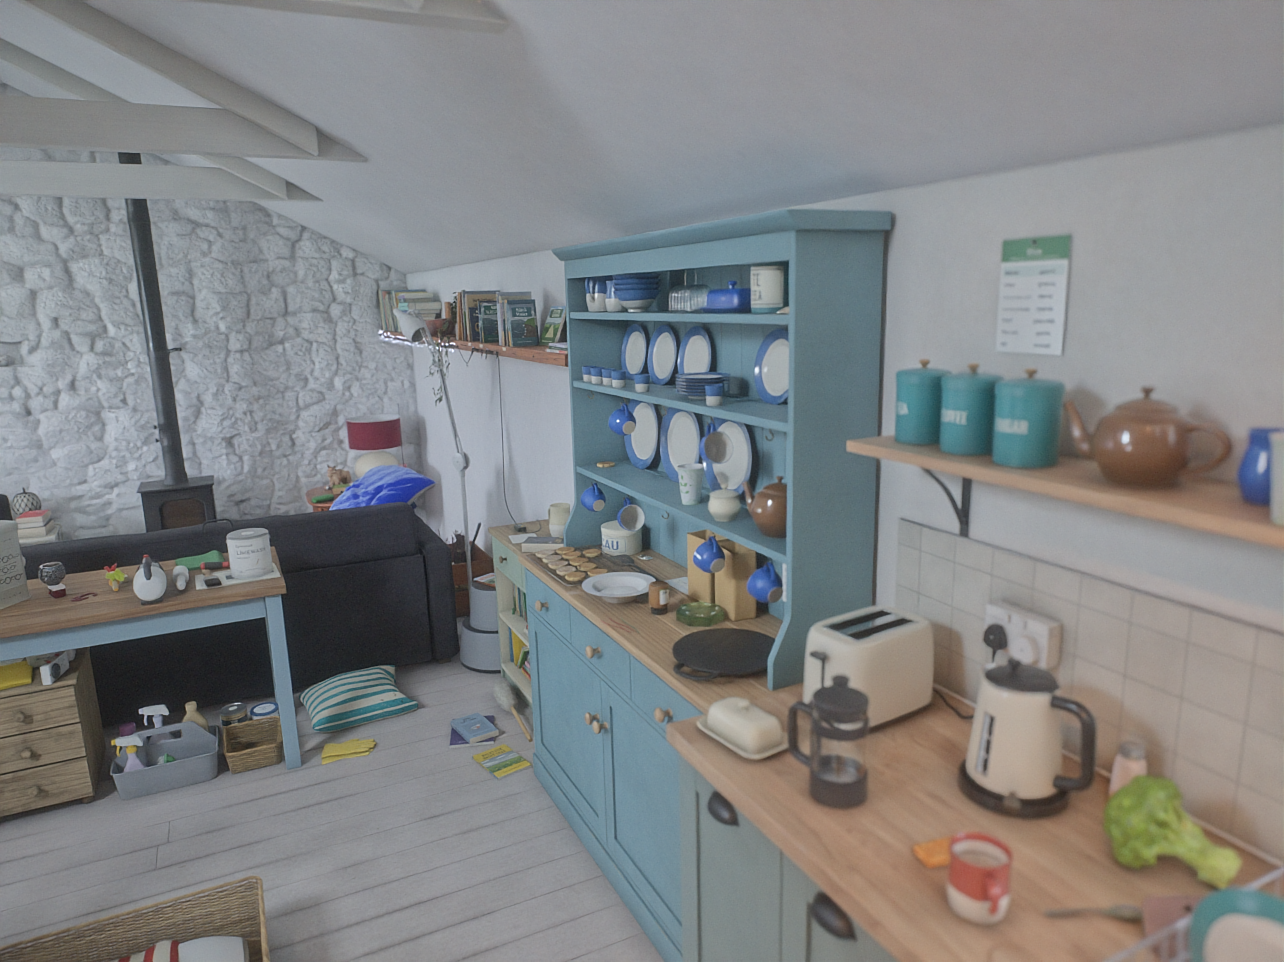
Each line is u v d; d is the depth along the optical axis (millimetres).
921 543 1923
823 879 1337
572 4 1666
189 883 2733
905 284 1886
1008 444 1471
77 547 3558
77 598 3127
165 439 5687
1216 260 1301
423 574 4167
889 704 1745
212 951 2310
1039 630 1618
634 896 2504
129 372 5905
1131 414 1283
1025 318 1612
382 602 4102
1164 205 1361
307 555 3937
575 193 2850
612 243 2533
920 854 1343
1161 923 1166
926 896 1265
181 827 3030
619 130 2181
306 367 6389
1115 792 1336
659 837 2329
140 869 2809
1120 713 1527
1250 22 1059
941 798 1507
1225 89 1188
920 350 1869
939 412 1692
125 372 5889
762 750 1657
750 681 2058
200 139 3245
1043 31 1220
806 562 1975
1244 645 1322
